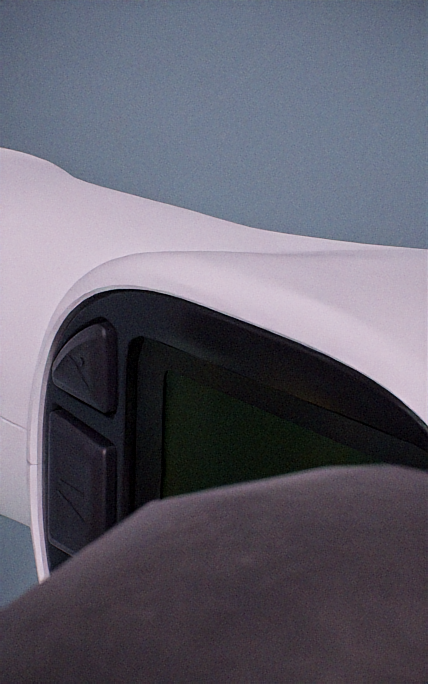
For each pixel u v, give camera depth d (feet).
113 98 0.876
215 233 0.569
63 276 0.556
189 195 0.911
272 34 0.910
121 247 0.560
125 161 0.888
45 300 0.554
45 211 0.589
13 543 0.916
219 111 0.907
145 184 0.897
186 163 0.906
